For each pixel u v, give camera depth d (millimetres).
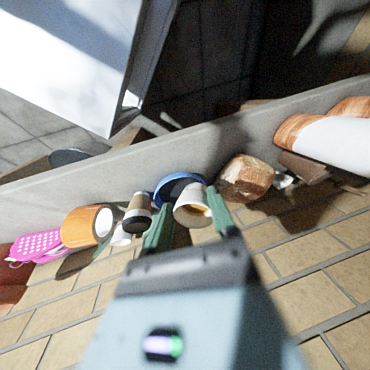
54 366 225
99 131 197
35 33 117
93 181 213
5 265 243
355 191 292
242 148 263
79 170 190
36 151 631
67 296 315
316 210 341
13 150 599
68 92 154
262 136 253
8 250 260
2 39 115
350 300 206
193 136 204
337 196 360
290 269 256
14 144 584
